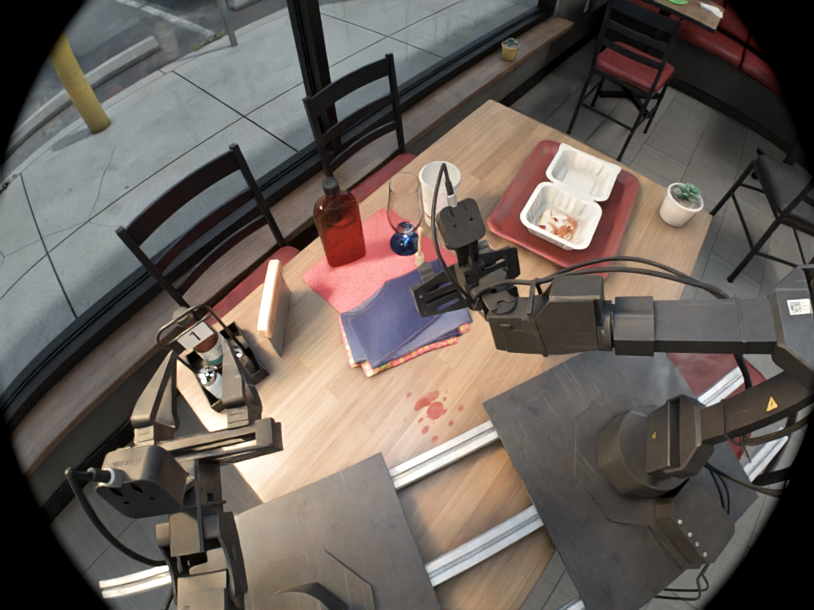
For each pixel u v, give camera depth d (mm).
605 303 332
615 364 674
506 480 609
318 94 1109
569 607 483
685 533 473
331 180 680
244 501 1245
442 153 1054
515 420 626
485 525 573
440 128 1959
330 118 1357
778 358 250
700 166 2164
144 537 1166
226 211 1056
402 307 753
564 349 355
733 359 1002
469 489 603
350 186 1414
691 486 508
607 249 848
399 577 507
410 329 729
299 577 500
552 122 2376
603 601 478
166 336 1089
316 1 1046
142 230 873
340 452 637
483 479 610
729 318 277
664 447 470
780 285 263
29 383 951
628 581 489
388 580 505
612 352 687
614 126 2364
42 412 946
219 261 1231
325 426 661
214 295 1165
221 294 1186
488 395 686
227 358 349
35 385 949
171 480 229
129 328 1098
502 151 1056
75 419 948
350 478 581
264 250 1252
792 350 233
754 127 2395
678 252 858
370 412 673
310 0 1029
